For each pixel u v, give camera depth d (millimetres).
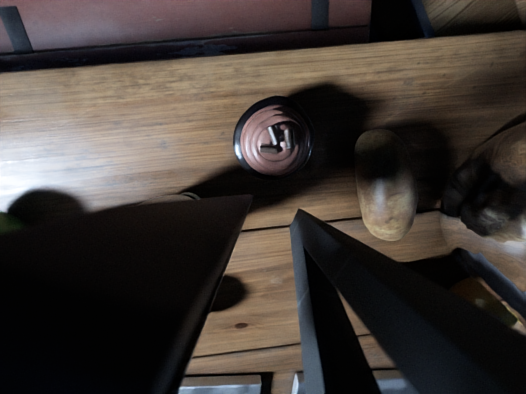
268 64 196
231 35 437
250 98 204
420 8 606
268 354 326
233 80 198
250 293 284
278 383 351
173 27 425
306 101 209
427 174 244
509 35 201
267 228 255
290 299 292
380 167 189
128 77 191
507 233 157
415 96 214
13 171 211
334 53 196
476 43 202
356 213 254
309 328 63
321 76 202
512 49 206
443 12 614
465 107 221
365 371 56
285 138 158
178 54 440
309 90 205
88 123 202
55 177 216
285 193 239
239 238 255
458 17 621
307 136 181
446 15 617
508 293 164
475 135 232
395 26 782
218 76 196
